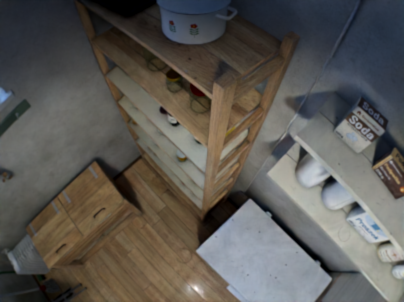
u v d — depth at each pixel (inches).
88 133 68.43
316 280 57.38
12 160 49.15
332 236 32.04
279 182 35.02
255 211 64.63
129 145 92.12
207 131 35.17
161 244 92.36
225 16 22.44
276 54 29.30
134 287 85.35
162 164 84.88
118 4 29.71
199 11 21.46
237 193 86.46
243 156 55.74
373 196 21.79
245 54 25.64
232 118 36.09
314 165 29.34
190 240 93.34
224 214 97.50
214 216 97.11
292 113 36.73
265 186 63.93
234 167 59.46
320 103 30.46
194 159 46.30
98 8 29.72
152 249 91.47
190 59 25.07
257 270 58.76
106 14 28.88
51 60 40.92
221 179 58.27
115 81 53.09
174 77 34.98
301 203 33.90
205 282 87.27
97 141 74.74
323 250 60.91
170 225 95.29
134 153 99.61
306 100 32.30
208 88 23.58
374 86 21.43
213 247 60.92
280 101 37.05
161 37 26.49
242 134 48.52
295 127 38.49
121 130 81.03
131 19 28.11
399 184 20.12
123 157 95.00
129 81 53.06
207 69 24.55
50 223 66.66
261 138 49.44
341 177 22.52
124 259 89.40
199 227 95.34
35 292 74.47
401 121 20.83
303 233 64.47
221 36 26.73
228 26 27.59
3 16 24.55
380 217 20.92
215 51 25.65
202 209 75.19
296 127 38.28
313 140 23.96
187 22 22.78
